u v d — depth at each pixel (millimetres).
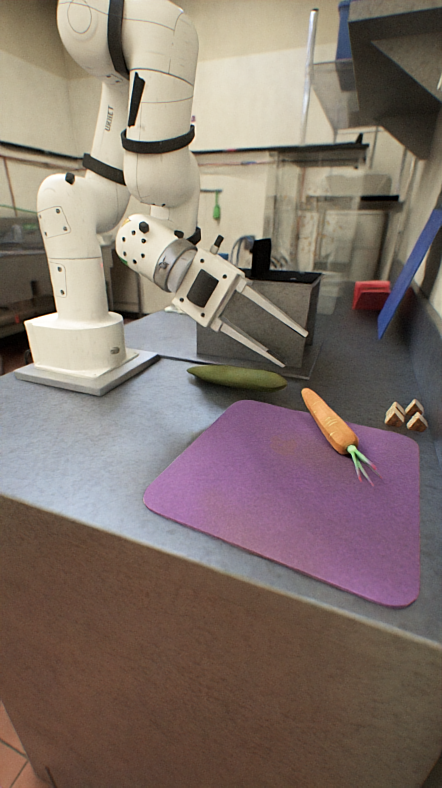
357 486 363
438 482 374
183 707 416
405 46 717
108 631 407
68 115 3759
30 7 3194
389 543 299
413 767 305
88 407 513
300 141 1530
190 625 341
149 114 429
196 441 433
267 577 272
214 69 3180
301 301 597
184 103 436
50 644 484
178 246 492
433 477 381
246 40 3019
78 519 323
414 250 878
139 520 322
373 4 643
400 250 1719
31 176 3482
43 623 464
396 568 277
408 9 630
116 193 592
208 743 430
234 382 552
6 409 504
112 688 468
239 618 309
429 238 742
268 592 267
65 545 366
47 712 607
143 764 540
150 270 506
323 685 304
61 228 508
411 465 395
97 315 577
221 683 364
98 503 340
